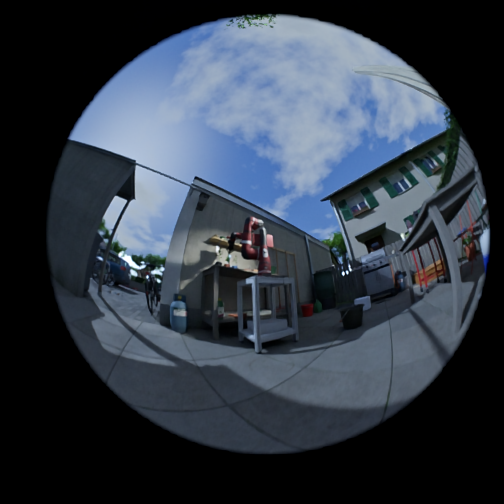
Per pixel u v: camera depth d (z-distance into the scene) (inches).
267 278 42.73
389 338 15.26
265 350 30.74
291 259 131.77
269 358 24.71
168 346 20.55
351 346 21.50
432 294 18.11
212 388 9.29
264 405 6.44
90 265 21.48
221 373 15.21
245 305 76.31
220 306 49.85
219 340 37.84
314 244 188.65
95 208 21.70
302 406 5.44
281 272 113.38
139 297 97.18
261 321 41.46
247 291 82.18
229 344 34.83
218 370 16.25
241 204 110.98
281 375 15.64
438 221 8.67
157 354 13.65
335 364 15.59
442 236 7.82
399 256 84.78
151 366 8.01
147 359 9.43
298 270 132.98
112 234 46.68
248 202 119.84
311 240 184.18
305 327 56.01
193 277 61.66
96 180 20.64
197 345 28.43
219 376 13.86
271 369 18.55
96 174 19.84
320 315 82.53
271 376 15.47
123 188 57.72
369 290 76.44
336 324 48.45
